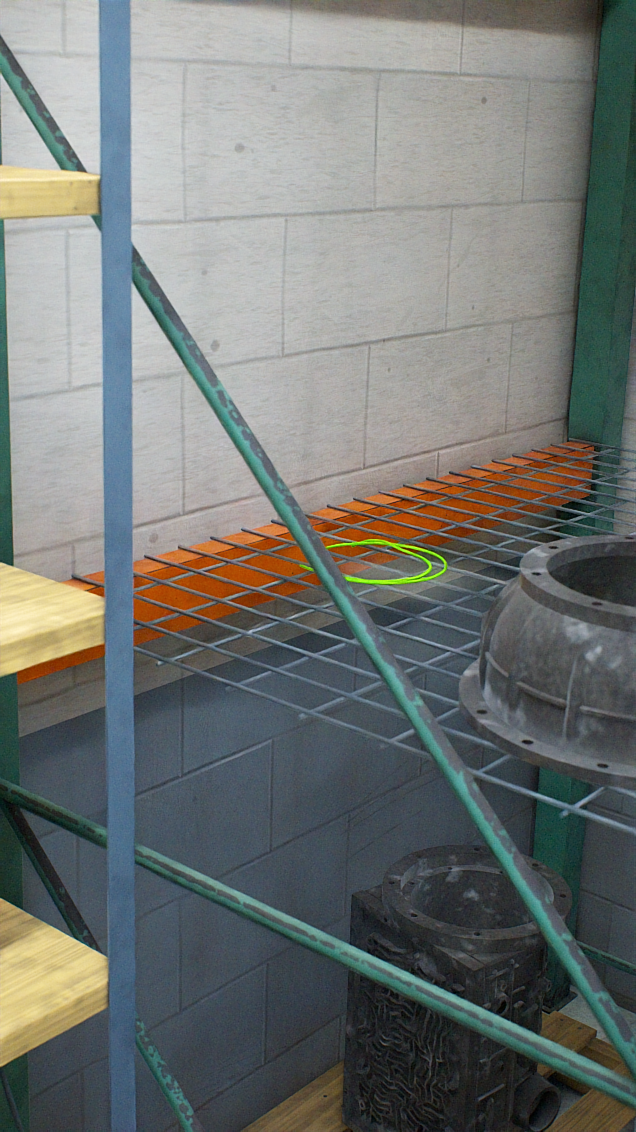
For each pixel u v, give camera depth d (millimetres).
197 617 1838
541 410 2833
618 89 2667
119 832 1524
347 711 2572
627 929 3172
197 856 2353
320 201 2237
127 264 1367
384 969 1494
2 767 1876
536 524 2910
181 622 2085
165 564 2049
